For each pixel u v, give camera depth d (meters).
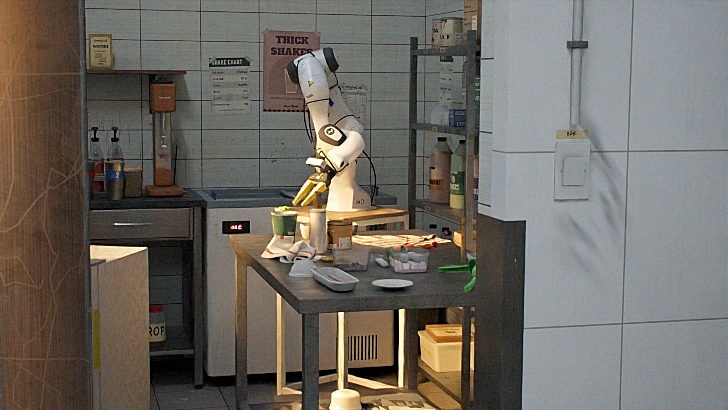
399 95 6.050
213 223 5.261
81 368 0.324
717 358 2.397
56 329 0.321
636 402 2.358
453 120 4.863
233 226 5.283
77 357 0.324
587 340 2.314
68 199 0.318
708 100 2.325
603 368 2.330
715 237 2.364
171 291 5.849
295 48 5.877
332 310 3.002
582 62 2.244
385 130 6.051
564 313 2.294
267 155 5.901
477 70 5.308
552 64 2.228
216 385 5.414
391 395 4.315
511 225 2.241
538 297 2.275
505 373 2.272
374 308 3.032
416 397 4.291
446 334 5.175
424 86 6.080
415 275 3.359
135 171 5.298
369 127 6.026
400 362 4.839
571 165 2.244
